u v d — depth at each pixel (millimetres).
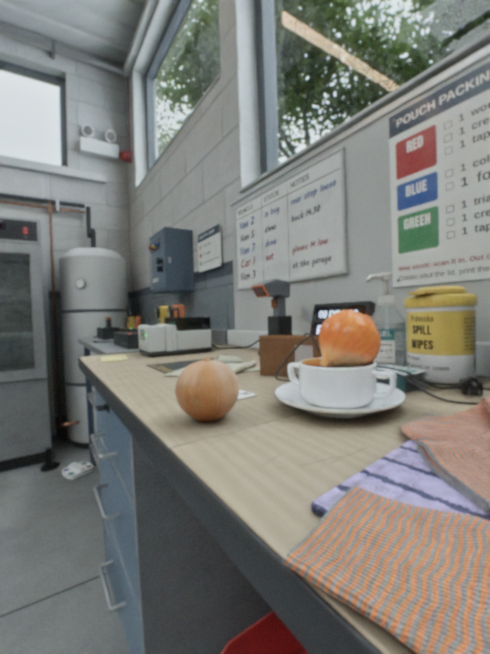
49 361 2649
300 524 188
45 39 2599
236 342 1286
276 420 376
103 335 1889
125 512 728
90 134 2745
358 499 192
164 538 673
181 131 1866
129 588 742
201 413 353
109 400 567
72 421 2380
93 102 2814
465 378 472
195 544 713
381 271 773
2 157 2419
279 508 205
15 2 2275
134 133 2738
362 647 118
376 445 296
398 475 232
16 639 939
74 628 977
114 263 2440
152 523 658
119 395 519
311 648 142
